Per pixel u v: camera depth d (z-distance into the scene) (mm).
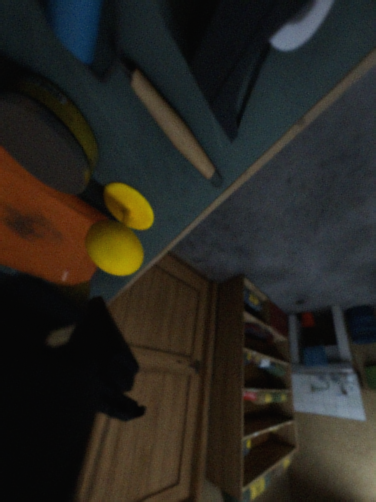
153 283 1383
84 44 137
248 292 1852
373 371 2128
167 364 1328
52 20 127
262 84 165
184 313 1582
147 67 160
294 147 806
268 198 1030
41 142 171
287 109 179
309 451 2414
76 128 181
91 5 123
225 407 1409
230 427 1325
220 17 111
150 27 141
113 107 184
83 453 70
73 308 85
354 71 155
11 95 149
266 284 1893
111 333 124
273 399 1989
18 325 73
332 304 2244
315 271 1639
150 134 203
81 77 167
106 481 936
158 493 1116
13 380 61
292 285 1883
